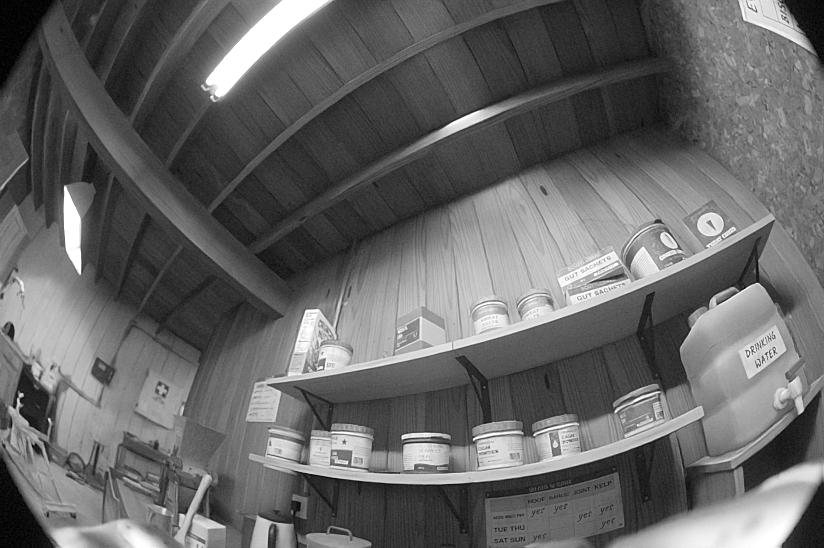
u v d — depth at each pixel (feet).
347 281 4.920
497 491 1.772
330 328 3.796
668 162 2.760
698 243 1.640
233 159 4.175
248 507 2.637
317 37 2.831
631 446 1.003
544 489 1.600
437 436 1.903
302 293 5.562
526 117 3.719
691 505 0.792
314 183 4.669
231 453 3.543
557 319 1.761
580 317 1.751
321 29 2.746
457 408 2.493
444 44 2.984
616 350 2.013
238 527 2.338
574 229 3.081
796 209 0.841
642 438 0.989
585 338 1.981
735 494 0.351
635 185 2.913
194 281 6.785
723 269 1.353
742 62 0.789
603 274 1.897
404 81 3.413
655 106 3.100
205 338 9.587
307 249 5.848
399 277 4.242
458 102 3.632
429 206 5.041
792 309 0.839
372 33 2.859
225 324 7.177
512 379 2.410
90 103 1.689
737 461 0.459
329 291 5.031
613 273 1.873
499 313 2.265
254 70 3.061
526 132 3.905
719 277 1.424
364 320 4.013
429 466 1.761
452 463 2.142
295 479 2.719
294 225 4.623
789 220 1.011
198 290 6.575
